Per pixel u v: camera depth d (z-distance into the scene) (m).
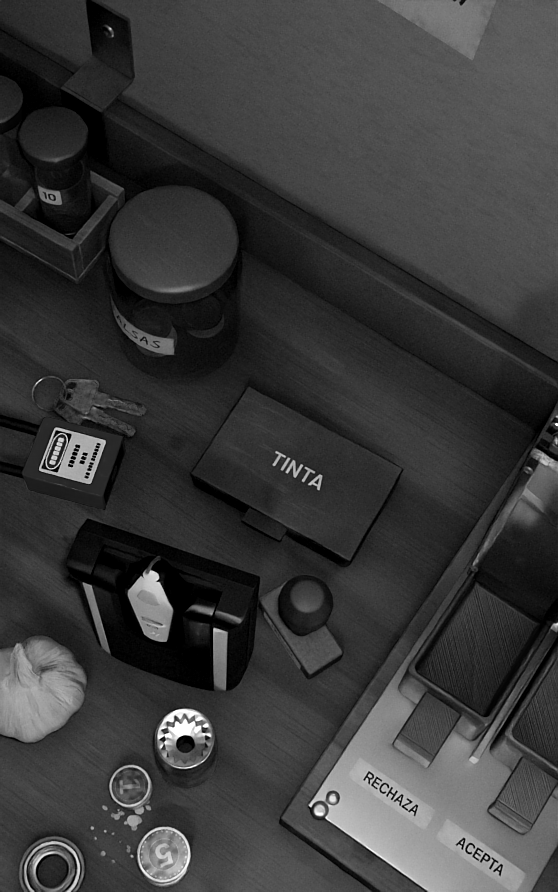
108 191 0.734
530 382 0.684
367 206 0.703
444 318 0.687
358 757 0.618
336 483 0.685
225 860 0.614
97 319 0.738
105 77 0.742
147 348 0.692
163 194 0.663
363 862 0.599
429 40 0.573
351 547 0.669
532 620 0.647
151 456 0.703
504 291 0.688
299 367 0.731
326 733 0.642
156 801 0.624
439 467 0.708
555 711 0.628
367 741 0.621
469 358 0.702
